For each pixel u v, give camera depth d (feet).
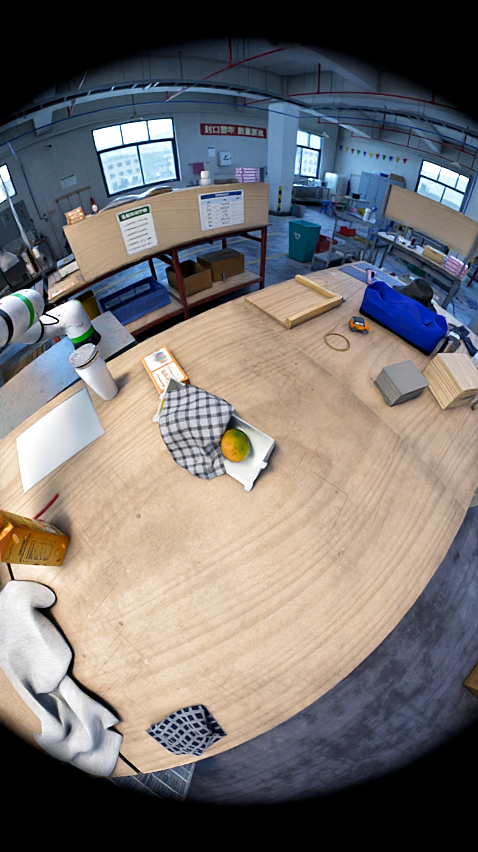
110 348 3.191
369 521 1.626
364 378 2.386
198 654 1.149
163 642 1.186
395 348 2.673
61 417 2.197
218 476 1.869
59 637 1.032
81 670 0.948
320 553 1.531
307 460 1.922
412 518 1.597
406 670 2.108
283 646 1.176
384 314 2.705
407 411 2.156
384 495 1.726
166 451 1.988
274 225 13.396
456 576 2.933
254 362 2.506
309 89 4.796
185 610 1.331
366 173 14.935
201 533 1.636
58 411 2.241
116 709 0.789
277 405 2.212
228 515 1.707
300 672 1.048
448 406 2.114
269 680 1.027
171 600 1.366
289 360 2.518
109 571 1.449
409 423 2.080
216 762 1.277
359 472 1.846
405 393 1.956
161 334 2.817
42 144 4.665
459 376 1.908
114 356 3.175
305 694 0.935
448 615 2.531
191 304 6.382
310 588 1.399
